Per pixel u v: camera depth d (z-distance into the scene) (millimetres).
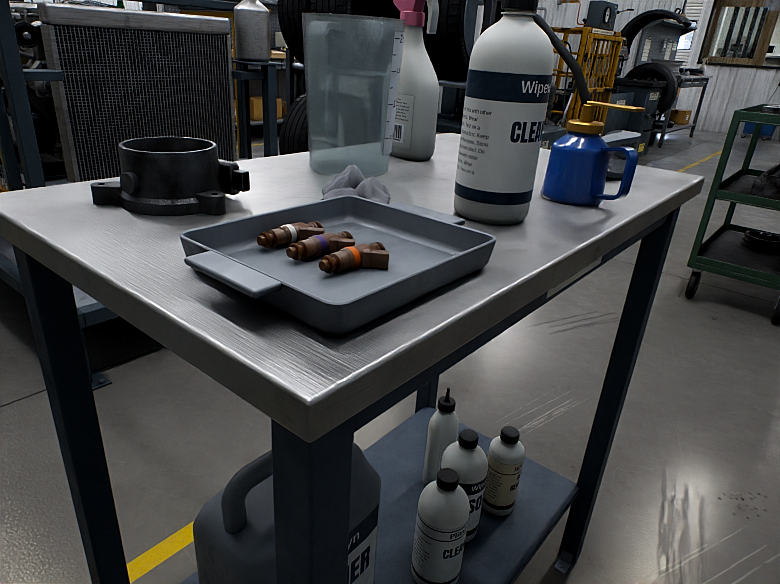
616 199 741
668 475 1575
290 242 486
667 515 1437
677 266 3181
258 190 672
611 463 1607
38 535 1265
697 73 7792
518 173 574
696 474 1586
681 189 826
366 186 631
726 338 2384
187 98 1881
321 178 749
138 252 465
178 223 540
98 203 578
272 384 308
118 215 552
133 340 2072
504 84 537
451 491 884
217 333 349
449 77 2793
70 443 693
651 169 958
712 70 9242
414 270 455
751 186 2794
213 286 412
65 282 626
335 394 305
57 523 1298
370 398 334
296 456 351
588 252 571
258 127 6794
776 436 1772
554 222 623
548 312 2514
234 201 622
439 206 655
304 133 3383
